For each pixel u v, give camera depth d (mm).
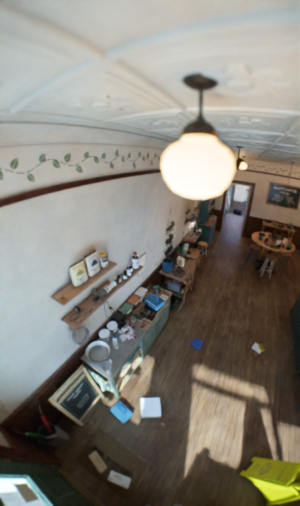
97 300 1767
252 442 1392
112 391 1994
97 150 1457
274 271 4667
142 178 2216
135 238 2419
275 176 5381
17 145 867
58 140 1089
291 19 142
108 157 1601
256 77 348
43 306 1322
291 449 1213
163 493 1030
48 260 1298
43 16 162
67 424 1618
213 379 2226
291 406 1666
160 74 416
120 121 1067
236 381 2153
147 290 2725
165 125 1197
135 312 2508
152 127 1311
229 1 143
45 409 1419
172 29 222
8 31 171
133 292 2724
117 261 2166
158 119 1021
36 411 1310
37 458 959
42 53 255
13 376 1096
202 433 1575
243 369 2311
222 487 1031
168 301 2908
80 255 1604
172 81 457
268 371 2209
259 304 3563
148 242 2792
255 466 1075
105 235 1861
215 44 253
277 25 160
